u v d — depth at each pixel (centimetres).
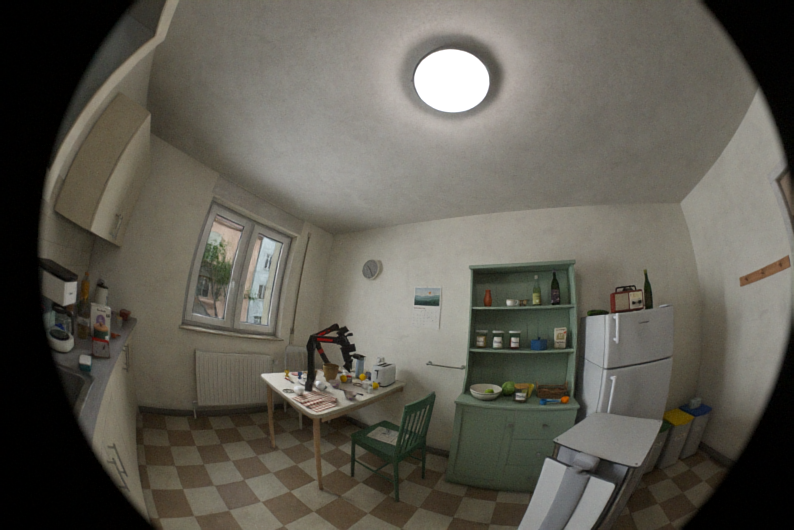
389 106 99.5
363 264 259.3
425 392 178.4
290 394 110.1
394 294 226.9
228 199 159.0
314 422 95.6
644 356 66.9
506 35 52.6
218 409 113.3
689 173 69.9
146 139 42.9
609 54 40.2
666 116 48.5
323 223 263.5
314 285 265.8
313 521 45.2
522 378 144.7
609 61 43.5
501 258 188.7
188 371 99.0
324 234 287.7
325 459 116.0
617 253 137.8
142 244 74.9
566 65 56.8
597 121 79.4
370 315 232.2
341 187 181.7
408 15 49.6
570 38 43.0
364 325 231.6
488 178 154.3
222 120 88.7
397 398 187.3
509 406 111.1
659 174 91.0
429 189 178.0
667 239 110.7
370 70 77.0
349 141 126.6
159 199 88.7
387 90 89.1
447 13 47.6
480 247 201.1
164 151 84.1
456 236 215.9
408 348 200.8
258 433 116.8
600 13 24.2
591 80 58.1
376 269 244.4
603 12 22.9
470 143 122.2
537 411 102.1
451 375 174.3
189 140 94.0
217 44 37.7
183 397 83.7
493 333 168.5
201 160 121.8
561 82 66.6
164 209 94.9
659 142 67.3
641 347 69.9
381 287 237.1
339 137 122.6
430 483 103.4
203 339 123.4
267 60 60.0
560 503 28.7
